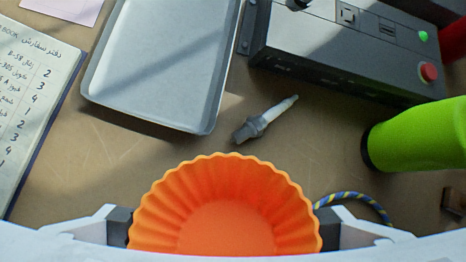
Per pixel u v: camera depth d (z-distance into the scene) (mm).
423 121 197
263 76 319
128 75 307
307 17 287
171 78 309
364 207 249
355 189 259
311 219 81
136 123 285
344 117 299
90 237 86
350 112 302
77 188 248
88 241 85
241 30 341
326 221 81
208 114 291
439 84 259
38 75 283
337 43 275
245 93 308
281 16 285
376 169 261
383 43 280
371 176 266
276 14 286
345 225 76
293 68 291
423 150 189
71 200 242
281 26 280
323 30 281
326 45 273
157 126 285
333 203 252
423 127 194
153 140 278
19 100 269
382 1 378
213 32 339
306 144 283
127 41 326
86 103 290
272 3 292
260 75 319
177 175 107
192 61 320
